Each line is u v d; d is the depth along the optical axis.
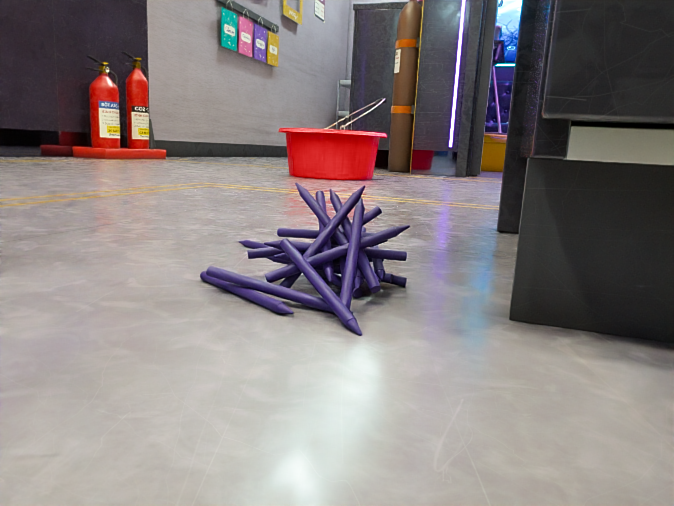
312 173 1.799
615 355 0.301
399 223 0.801
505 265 0.533
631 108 0.251
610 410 0.234
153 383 0.237
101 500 0.160
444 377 0.260
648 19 0.242
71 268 0.433
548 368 0.277
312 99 5.368
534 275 0.345
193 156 3.469
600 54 0.251
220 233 0.634
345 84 5.767
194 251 0.524
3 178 1.212
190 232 0.630
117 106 2.537
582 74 0.255
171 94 3.178
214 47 3.565
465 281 0.458
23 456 0.179
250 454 0.187
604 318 0.336
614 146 0.273
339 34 5.932
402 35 2.586
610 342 0.322
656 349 0.314
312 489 0.170
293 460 0.185
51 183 1.151
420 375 0.261
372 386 0.246
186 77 3.303
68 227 0.622
